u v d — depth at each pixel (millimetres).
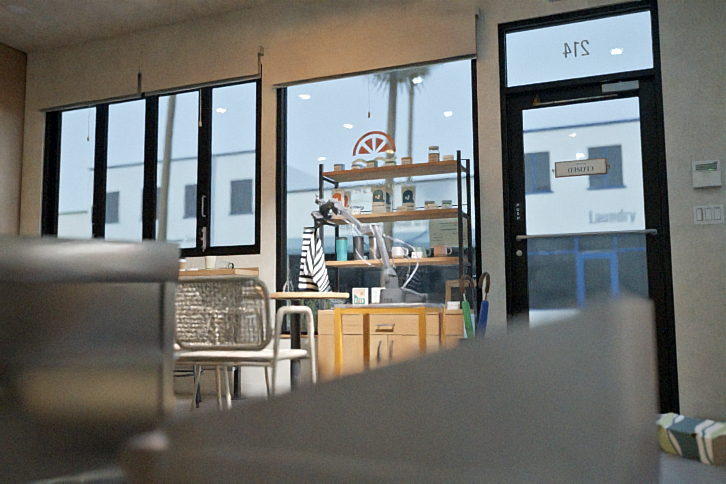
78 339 2064
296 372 3658
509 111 4496
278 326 2886
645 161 4142
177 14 5402
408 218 4457
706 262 3896
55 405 2015
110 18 5467
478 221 4454
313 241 3839
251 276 2864
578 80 4288
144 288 2179
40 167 6003
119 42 5778
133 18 5470
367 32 4795
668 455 2919
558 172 4275
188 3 5210
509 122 4474
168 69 5457
